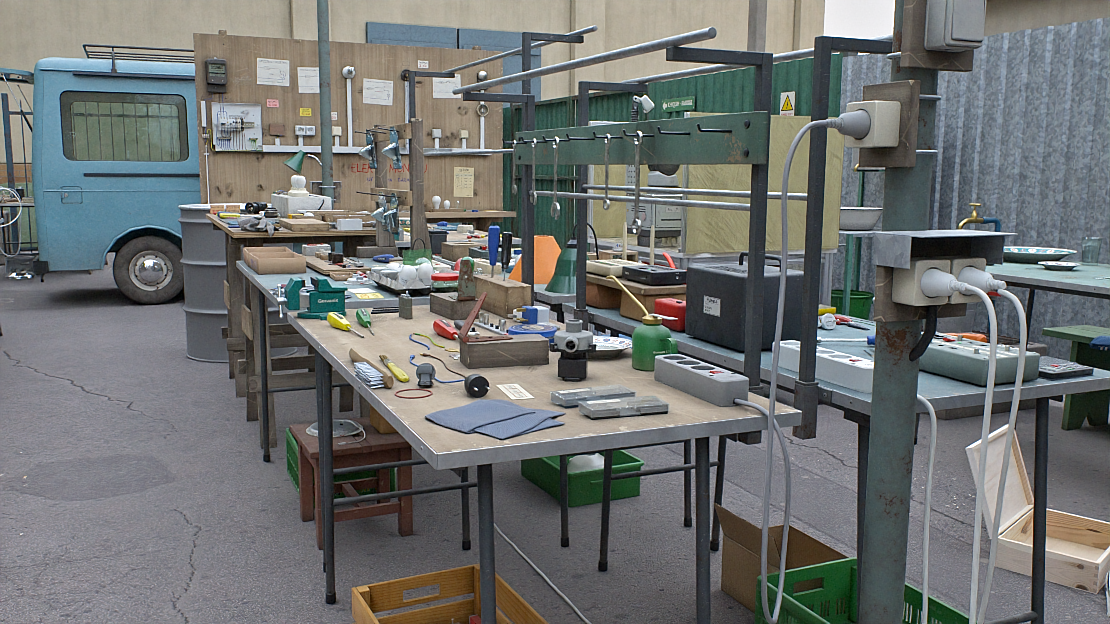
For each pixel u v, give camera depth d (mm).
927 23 1196
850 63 5703
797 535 2503
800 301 1874
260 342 3451
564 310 2507
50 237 7127
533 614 1995
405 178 6670
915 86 1209
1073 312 4425
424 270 2542
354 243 3924
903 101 1219
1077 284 3054
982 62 4815
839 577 2272
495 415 1337
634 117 4367
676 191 1915
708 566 1480
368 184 6571
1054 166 4467
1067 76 4380
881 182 5281
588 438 1266
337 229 3713
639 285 2221
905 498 1323
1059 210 4467
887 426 1309
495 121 6877
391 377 1518
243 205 5785
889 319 1243
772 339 1860
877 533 1334
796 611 2042
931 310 1250
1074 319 4428
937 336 1750
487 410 1366
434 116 6691
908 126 1214
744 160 1487
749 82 6628
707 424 1340
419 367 1534
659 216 4261
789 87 6258
